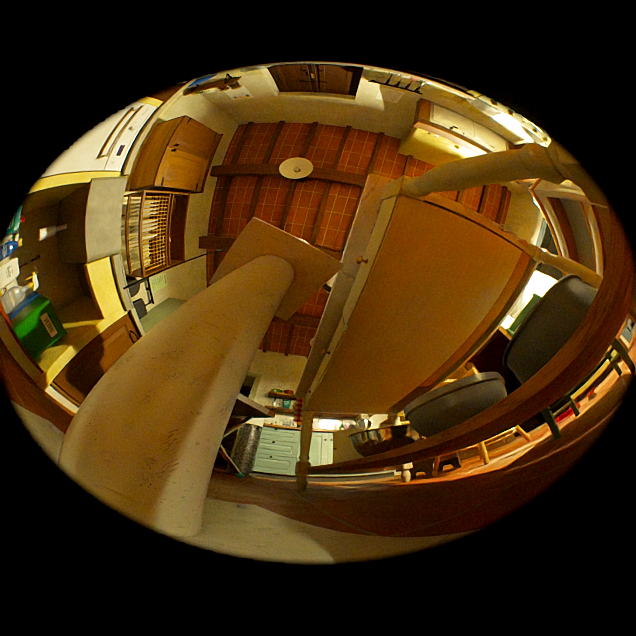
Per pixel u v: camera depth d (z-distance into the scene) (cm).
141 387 10.8
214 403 15.2
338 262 59.9
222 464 299.9
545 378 7.7
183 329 18.9
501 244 41.4
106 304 68.4
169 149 60.5
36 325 22.1
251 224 52.4
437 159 136.9
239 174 173.2
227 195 206.7
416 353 72.2
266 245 56.9
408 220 41.7
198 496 5.7
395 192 38.7
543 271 206.3
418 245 45.9
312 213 228.1
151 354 14.2
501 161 7.3
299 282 64.9
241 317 26.6
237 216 229.8
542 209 39.1
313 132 137.1
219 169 163.3
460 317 60.2
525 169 5.4
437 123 49.2
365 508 18.1
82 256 44.5
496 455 52.5
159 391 11.5
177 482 5.6
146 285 158.3
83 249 42.4
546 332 10.9
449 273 50.2
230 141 143.6
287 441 178.5
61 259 42.6
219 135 91.1
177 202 131.3
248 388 508.5
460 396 26.4
